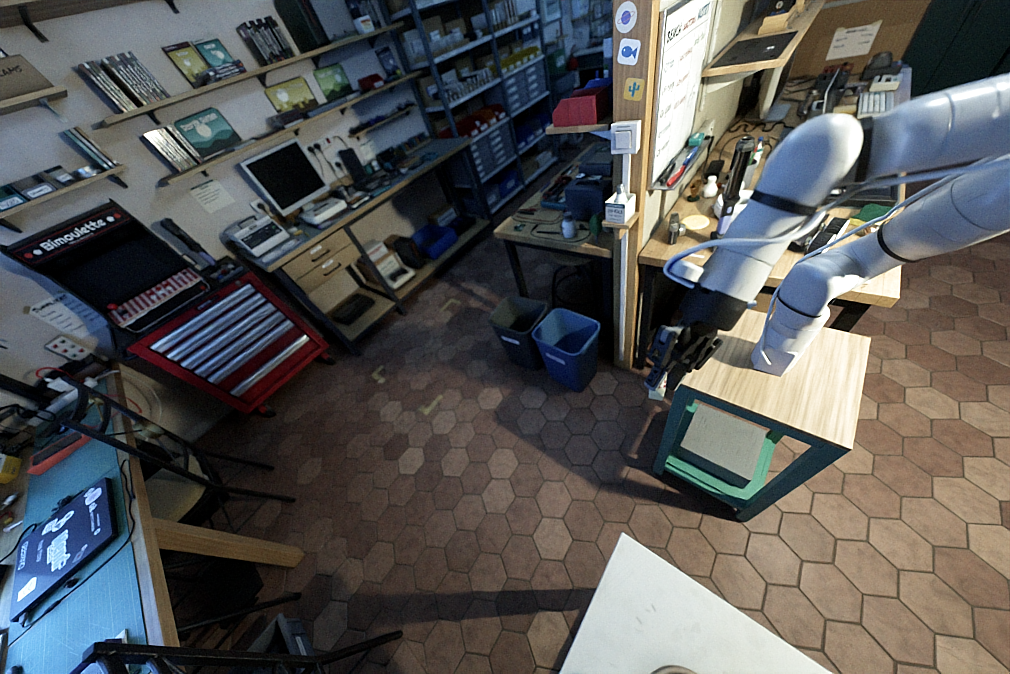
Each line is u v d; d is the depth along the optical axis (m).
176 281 1.673
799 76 2.260
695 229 1.220
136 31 1.568
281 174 2.060
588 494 1.413
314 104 2.208
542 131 3.666
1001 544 1.019
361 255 2.199
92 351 1.755
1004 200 0.371
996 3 2.320
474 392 1.952
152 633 0.768
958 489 1.130
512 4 2.833
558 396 1.790
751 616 1.047
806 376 0.780
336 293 2.746
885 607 0.991
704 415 1.276
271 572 1.526
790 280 0.644
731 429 1.216
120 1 1.465
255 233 1.902
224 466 2.052
